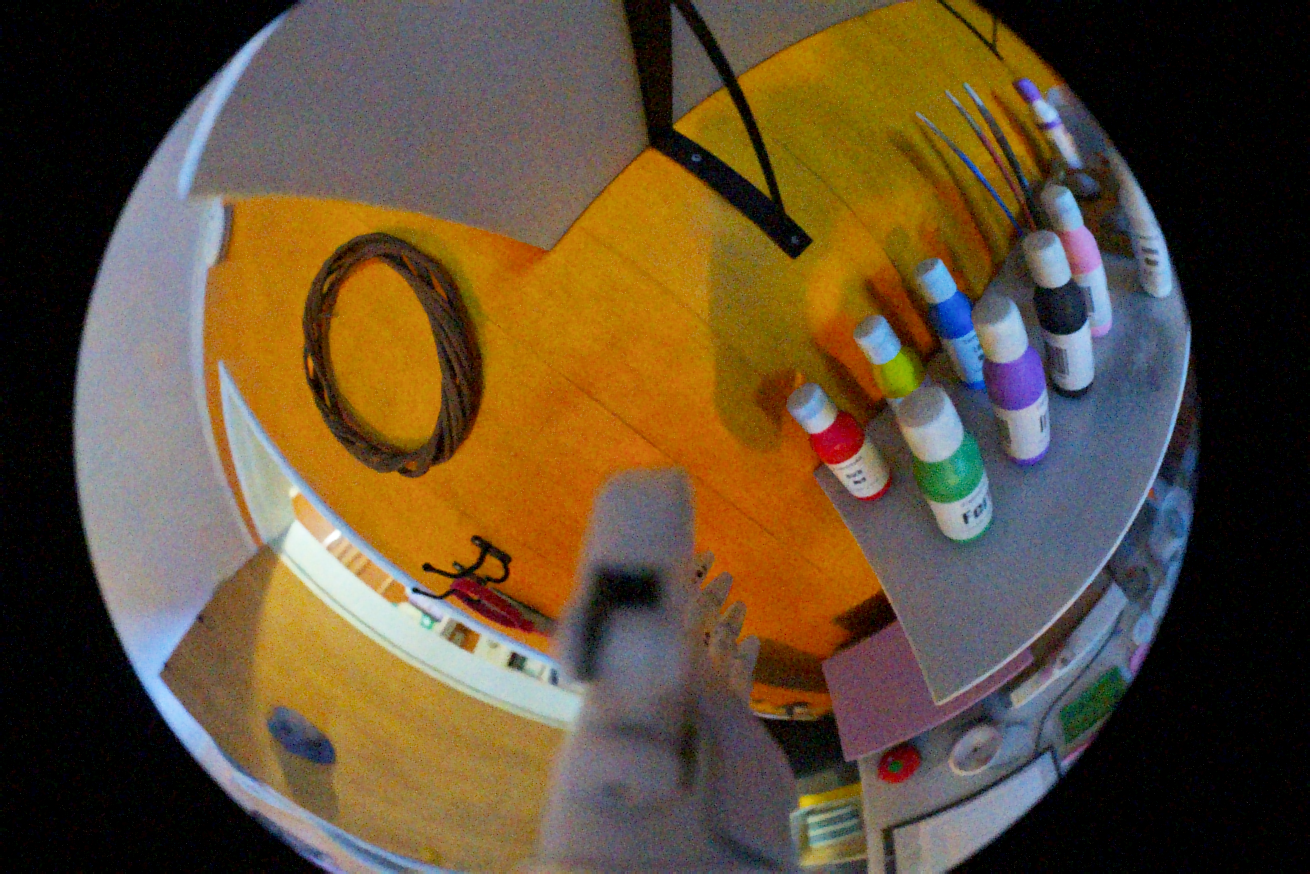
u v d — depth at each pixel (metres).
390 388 0.260
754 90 0.124
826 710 0.649
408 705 0.621
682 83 0.101
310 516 1.097
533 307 0.218
